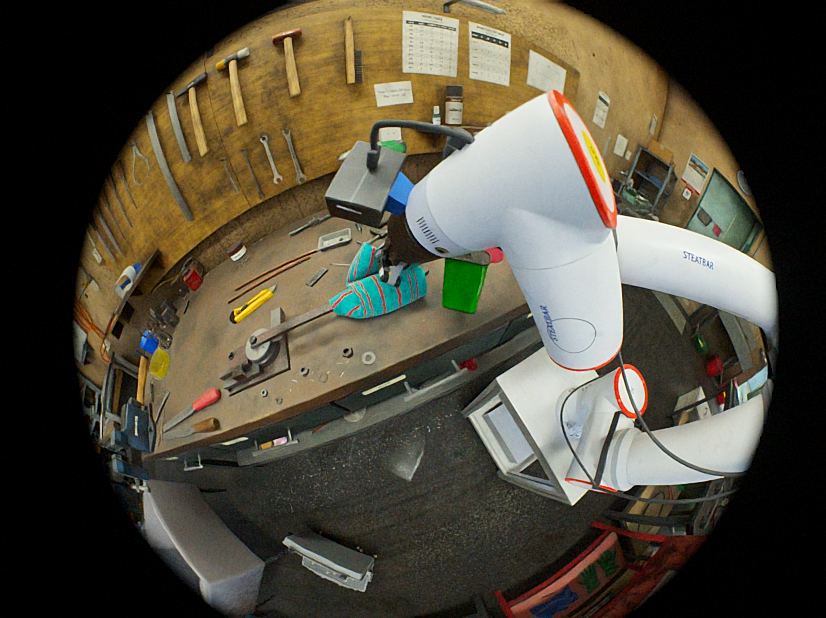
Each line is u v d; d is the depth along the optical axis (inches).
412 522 29.87
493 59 11.73
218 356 13.41
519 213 3.35
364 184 4.98
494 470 35.41
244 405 11.29
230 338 14.46
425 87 15.48
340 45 6.36
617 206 29.29
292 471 34.24
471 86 16.31
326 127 16.11
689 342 46.27
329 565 15.93
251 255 21.53
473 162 3.28
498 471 34.07
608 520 22.52
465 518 30.04
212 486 26.27
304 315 12.99
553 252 3.53
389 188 5.20
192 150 7.02
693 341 46.17
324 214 25.20
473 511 30.80
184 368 12.43
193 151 7.24
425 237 6.01
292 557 20.95
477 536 27.41
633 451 6.66
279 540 23.12
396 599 17.36
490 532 27.66
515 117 2.18
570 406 16.02
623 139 28.42
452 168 3.84
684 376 38.73
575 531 23.71
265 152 14.52
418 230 5.97
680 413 26.77
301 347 13.97
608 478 7.31
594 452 9.41
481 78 15.07
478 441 39.05
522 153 2.39
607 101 16.69
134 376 13.43
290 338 14.39
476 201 3.79
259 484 30.84
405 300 14.71
